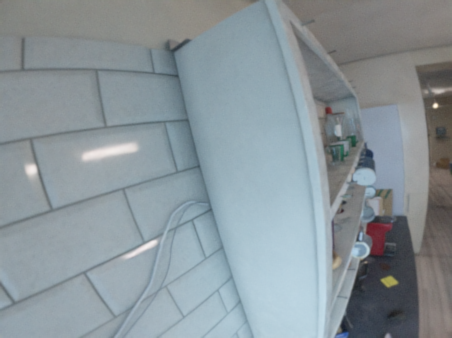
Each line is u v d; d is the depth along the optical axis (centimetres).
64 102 19.7
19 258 14.6
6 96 14.1
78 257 20.1
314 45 31.7
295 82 21.2
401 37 116.6
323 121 114.2
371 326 65.7
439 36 103.1
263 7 20.7
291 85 21.7
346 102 117.7
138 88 27.9
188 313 32.5
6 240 13.9
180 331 29.9
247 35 23.6
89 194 22.4
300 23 26.4
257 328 44.3
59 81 18.9
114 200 24.9
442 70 156.0
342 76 60.2
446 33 95.2
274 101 24.8
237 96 27.8
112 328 21.1
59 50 18.1
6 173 14.6
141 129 28.5
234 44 25.2
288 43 20.0
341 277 40.2
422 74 179.8
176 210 32.0
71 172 20.6
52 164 18.8
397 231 135.9
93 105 22.7
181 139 34.4
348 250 49.9
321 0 70.4
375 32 112.6
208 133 33.3
